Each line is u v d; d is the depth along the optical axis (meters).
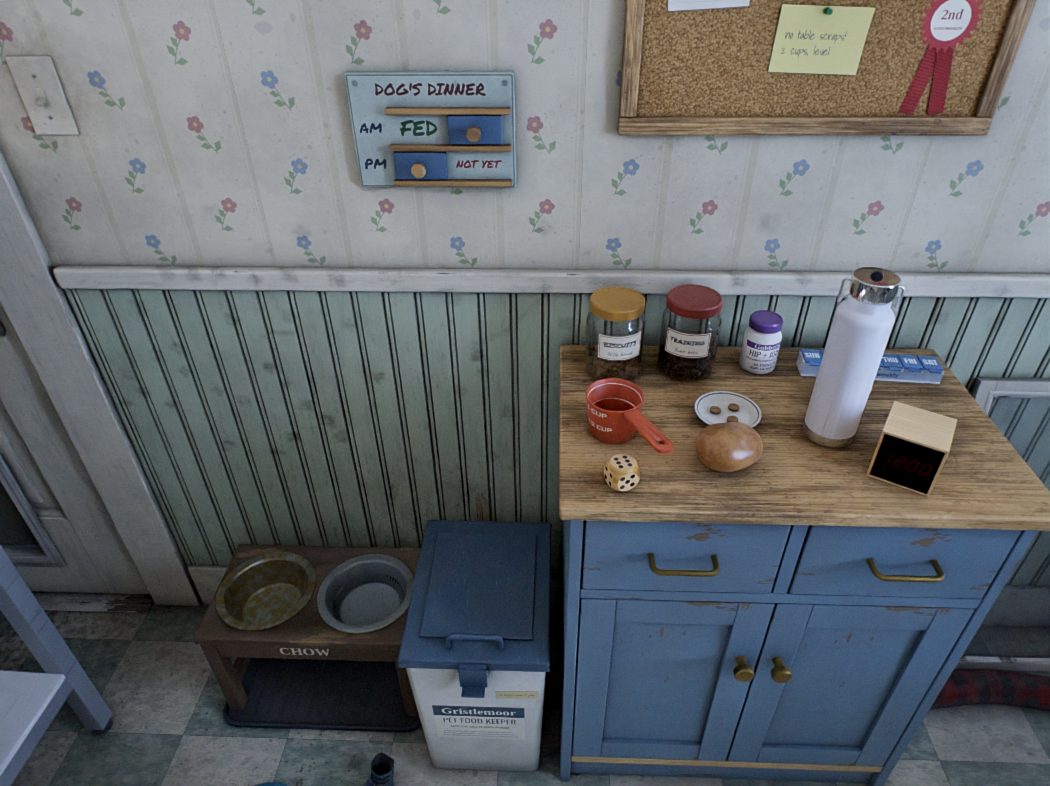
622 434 1.025
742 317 1.239
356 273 1.203
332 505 1.559
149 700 1.571
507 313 1.253
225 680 1.475
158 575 1.711
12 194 1.146
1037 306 1.206
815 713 1.251
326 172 1.122
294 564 1.539
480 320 1.266
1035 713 1.527
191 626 1.729
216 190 1.147
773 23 0.966
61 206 1.174
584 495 0.951
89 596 1.794
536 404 1.371
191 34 1.010
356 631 1.388
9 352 1.358
